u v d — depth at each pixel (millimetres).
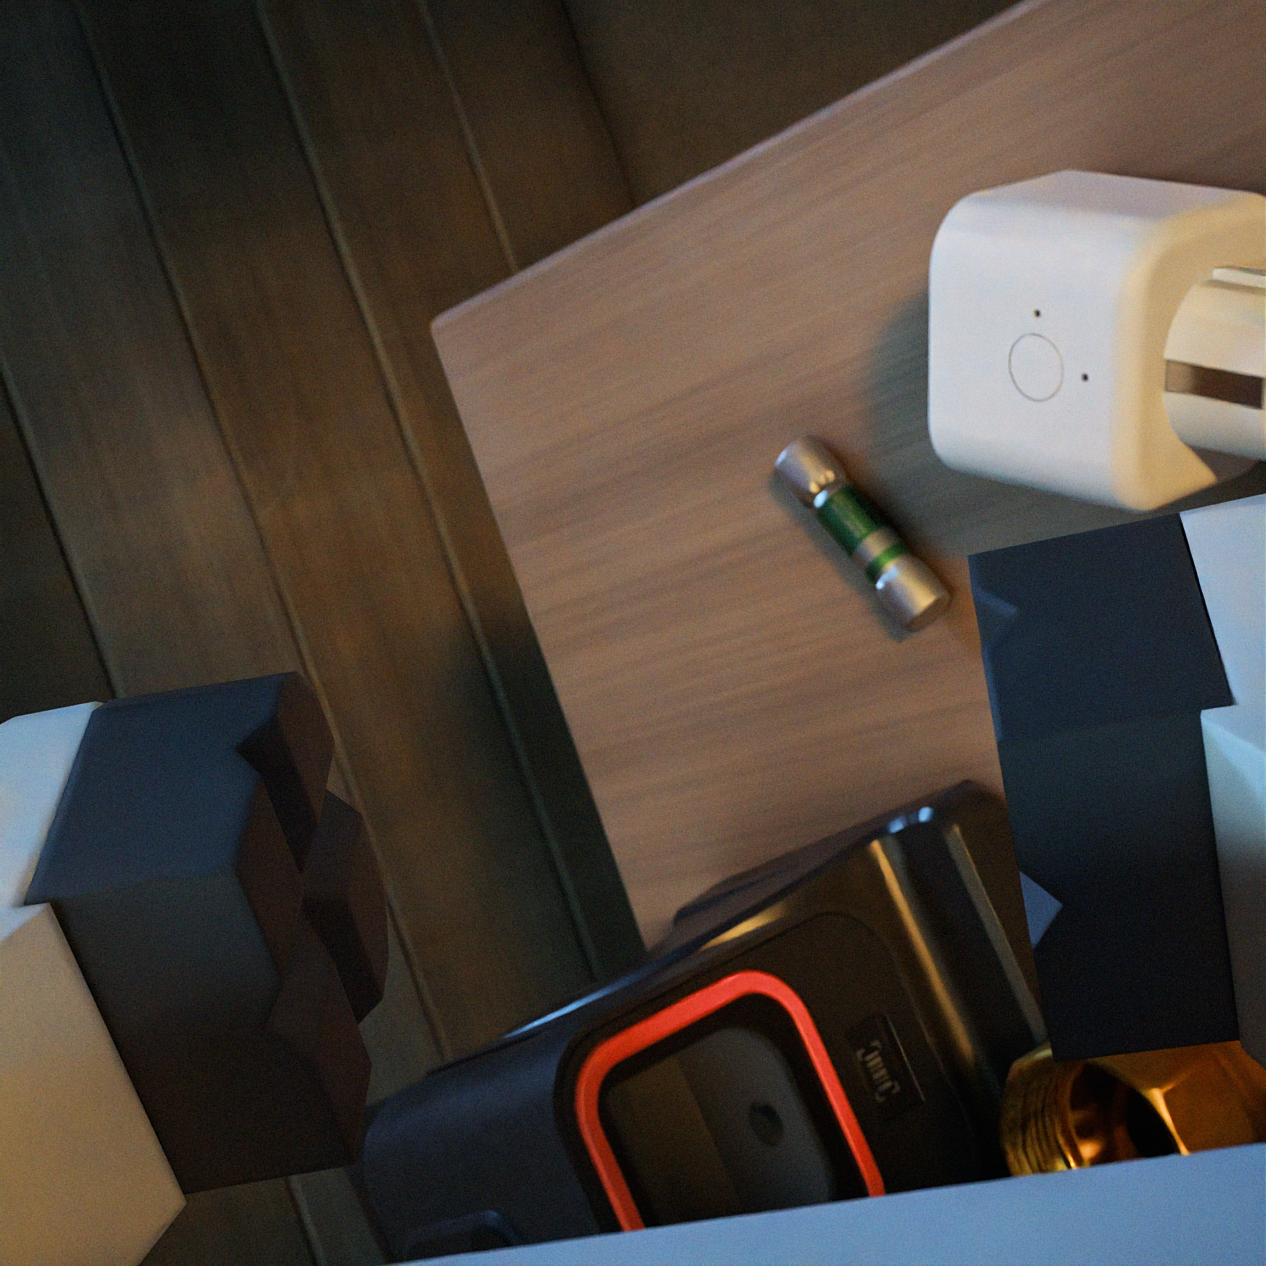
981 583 108
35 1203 105
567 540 680
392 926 1634
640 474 651
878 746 615
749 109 1785
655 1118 574
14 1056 103
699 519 639
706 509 636
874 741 615
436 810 1675
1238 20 487
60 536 1541
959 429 493
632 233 628
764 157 588
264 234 1678
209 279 1643
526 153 1836
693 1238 69
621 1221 503
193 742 111
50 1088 105
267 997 107
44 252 1568
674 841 682
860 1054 554
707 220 608
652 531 654
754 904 583
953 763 598
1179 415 468
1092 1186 67
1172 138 506
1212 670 99
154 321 1609
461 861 1679
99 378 1576
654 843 689
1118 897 102
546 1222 513
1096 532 109
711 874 675
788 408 605
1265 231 481
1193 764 98
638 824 692
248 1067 109
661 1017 524
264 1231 1533
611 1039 515
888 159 561
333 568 1660
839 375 590
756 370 610
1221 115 496
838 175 573
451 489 1733
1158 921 103
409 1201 550
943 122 547
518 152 1831
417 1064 1625
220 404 1631
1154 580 105
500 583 1744
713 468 630
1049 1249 65
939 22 1641
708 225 608
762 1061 550
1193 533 107
